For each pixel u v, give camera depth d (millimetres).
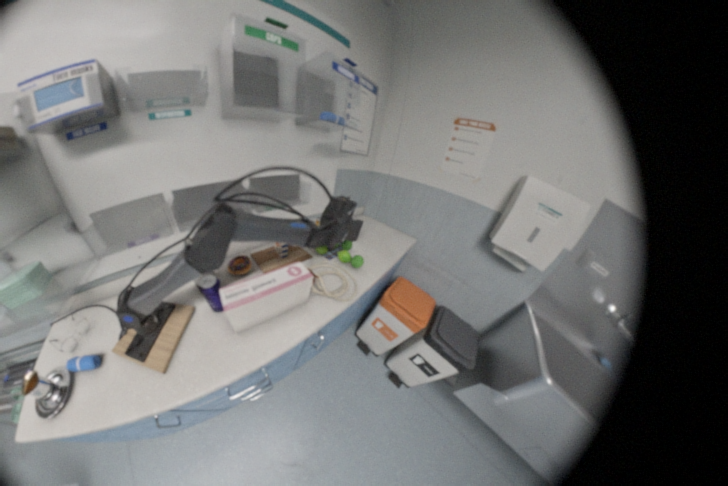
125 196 322
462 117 372
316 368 941
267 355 321
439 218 654
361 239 780
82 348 237
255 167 503
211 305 382
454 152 475
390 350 990
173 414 277
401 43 382
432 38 259
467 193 488
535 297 242
